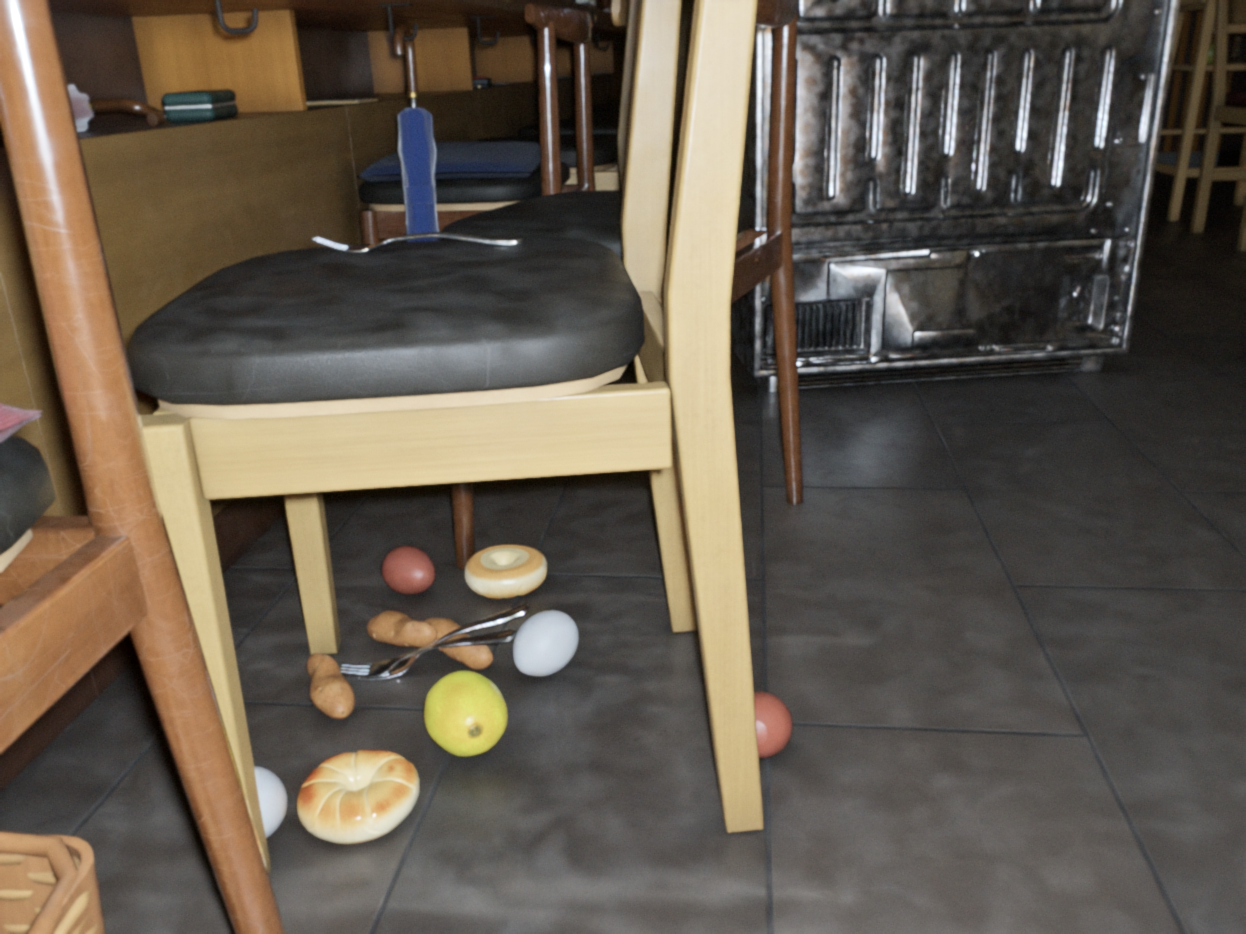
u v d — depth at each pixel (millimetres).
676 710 1037
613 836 872
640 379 1063
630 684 1083
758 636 1163
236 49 1539
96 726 1047
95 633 499
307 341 672
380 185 1679
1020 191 1896
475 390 687
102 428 506
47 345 995
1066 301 2008
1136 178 1924
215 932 790
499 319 698
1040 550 1336
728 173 673
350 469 718
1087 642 1127
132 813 921
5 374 939
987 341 2002
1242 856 825
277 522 1507
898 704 1033
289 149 1512
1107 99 1852
